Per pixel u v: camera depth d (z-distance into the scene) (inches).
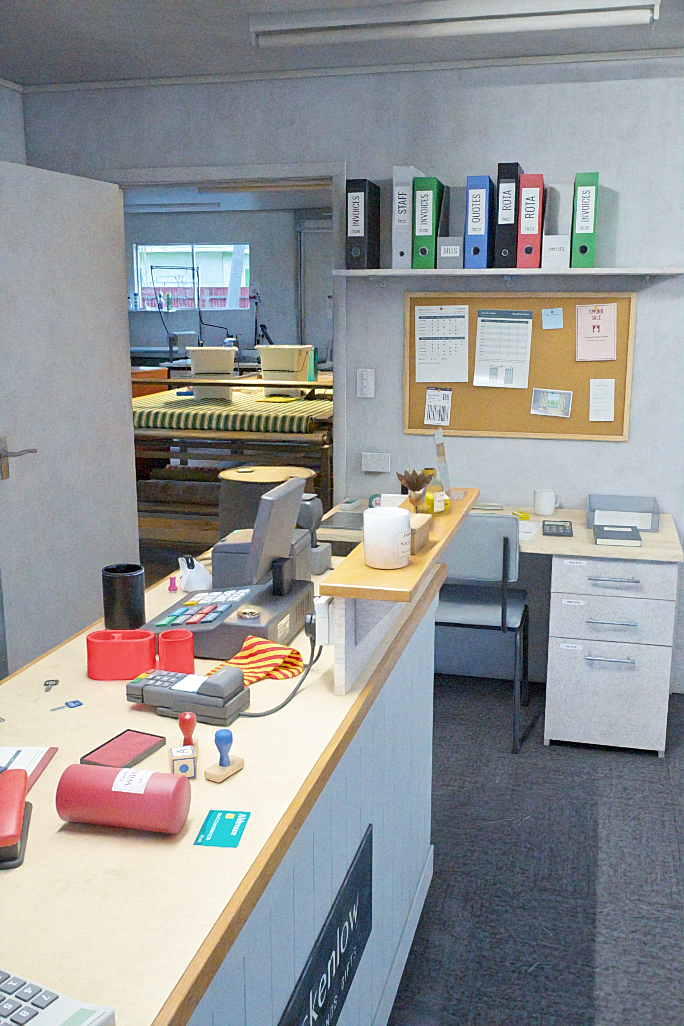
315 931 58.60
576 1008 88.29
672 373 148.39
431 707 97.92
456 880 107.72
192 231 530.29
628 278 147.17
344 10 120.08
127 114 160.72
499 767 133.70
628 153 143.67
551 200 146.53
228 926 40.97
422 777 94.77
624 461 152.75
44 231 144.76
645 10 112.60
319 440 215.41
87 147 163.53
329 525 143.00
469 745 140.28
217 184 161.22
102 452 163.81
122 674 66.84
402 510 67.41
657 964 94.13
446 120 148.88
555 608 135.08
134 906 42.08
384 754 76.11
